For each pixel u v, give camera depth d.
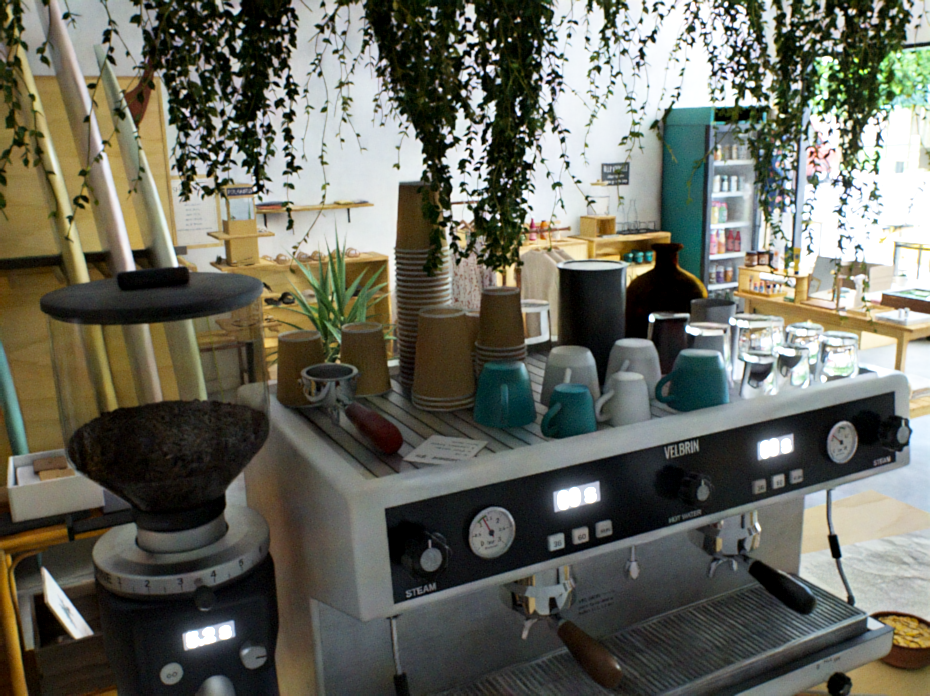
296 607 1.106
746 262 5.673
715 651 1.302
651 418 1.095
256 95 0.932
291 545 1.085
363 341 1.213
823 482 1.158
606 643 1.243
